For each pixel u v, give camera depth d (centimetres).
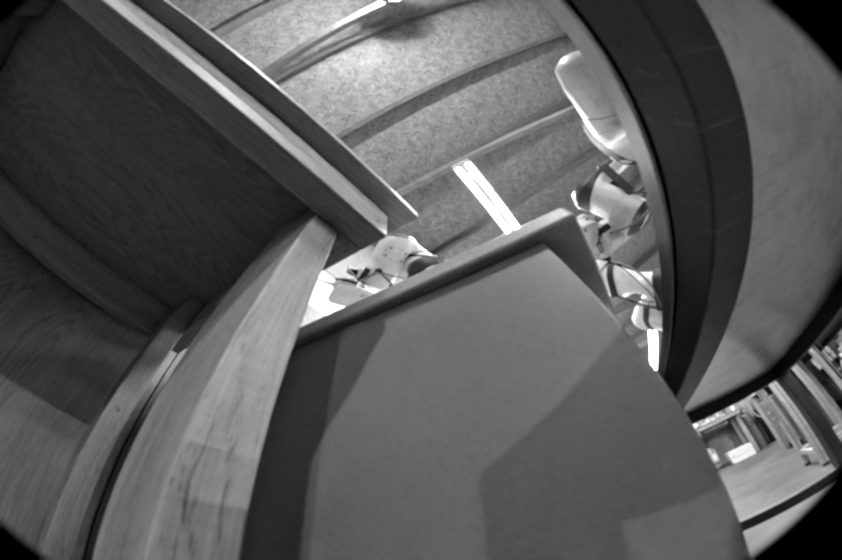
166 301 53.5
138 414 39.0
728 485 91.7
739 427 225.4
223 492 8.0
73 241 41.0
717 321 15.1
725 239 10.2
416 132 181.3
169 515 5.6
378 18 130.6
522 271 26.3
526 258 27.3
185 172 35.6
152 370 36.4
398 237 75.8
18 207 31.2
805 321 25.0
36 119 24.1
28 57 15.0
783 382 35.7
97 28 12.9
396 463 17.0
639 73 7.3
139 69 23.6
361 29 133.9
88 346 38.9
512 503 10.9
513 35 149.9
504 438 14.9
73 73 20.8
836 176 8.7
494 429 15.8
